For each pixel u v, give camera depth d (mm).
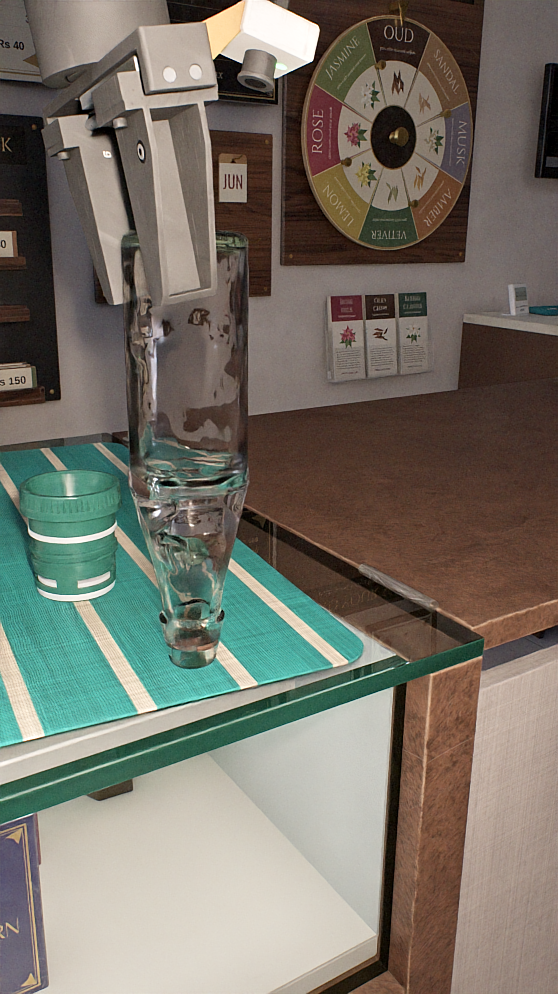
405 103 2077
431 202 2200
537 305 2574
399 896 526
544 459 855
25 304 1738
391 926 539
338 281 2159
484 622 505
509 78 2288
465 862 585
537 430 975
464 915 601
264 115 1932
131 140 326
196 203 343
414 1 2048
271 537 666
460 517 683
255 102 1891
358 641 474
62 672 437
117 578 552
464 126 2193
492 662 2230
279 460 838
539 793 613
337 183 2032
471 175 2286
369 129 2041
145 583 545
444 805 505
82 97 364
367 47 1980
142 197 333
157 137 343
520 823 609
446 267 2340
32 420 1824
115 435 930
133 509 684
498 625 511
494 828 593
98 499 499
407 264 2264
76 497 491
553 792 622
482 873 600
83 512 494
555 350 2167
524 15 2260
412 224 2185
